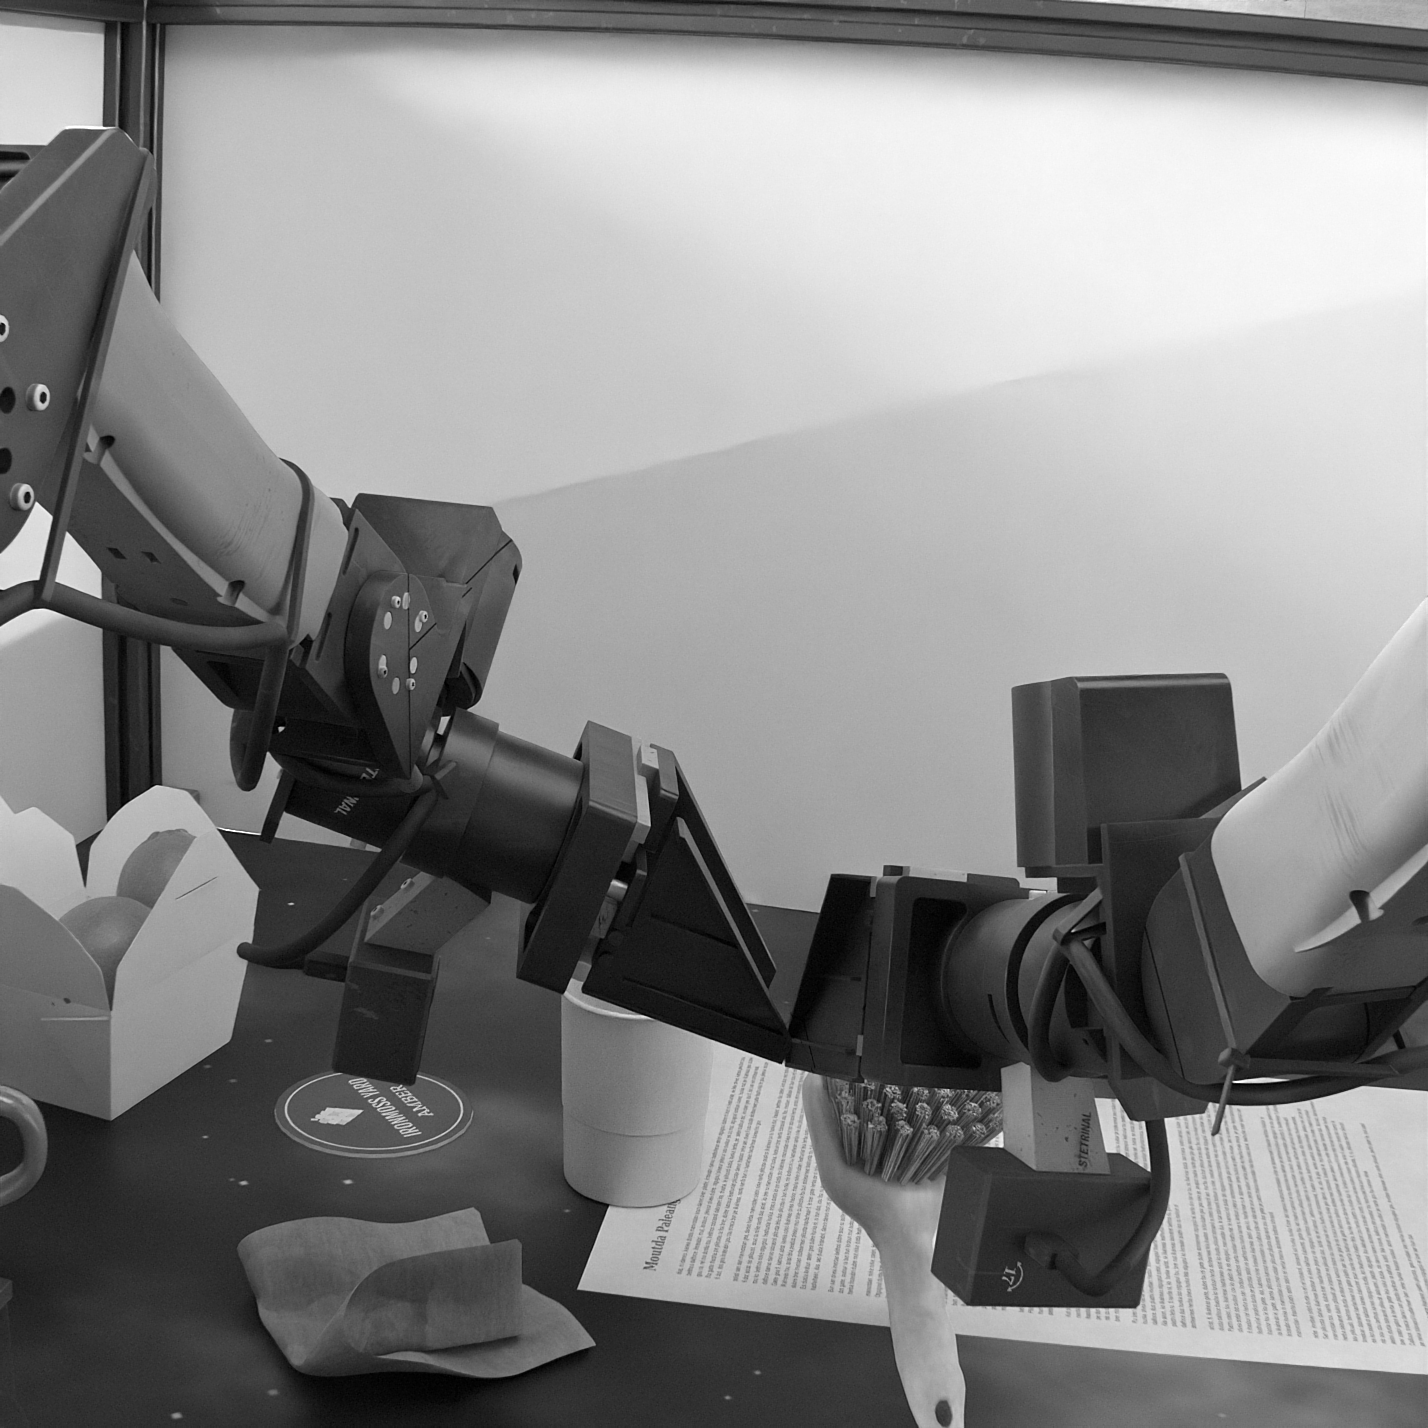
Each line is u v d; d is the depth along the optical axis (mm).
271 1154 977
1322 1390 821
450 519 768
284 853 1390
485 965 1223
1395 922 505
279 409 1344
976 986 698
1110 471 1229
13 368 455
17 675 1280
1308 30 1114
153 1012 1008
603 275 1273
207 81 1302
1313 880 509
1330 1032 561
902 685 1291
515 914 1307
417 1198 946
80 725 1366
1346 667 1223
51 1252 872
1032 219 1204
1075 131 1186
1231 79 1158
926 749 1297
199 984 1046
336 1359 769
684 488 1293
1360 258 1165
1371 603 1211
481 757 743
